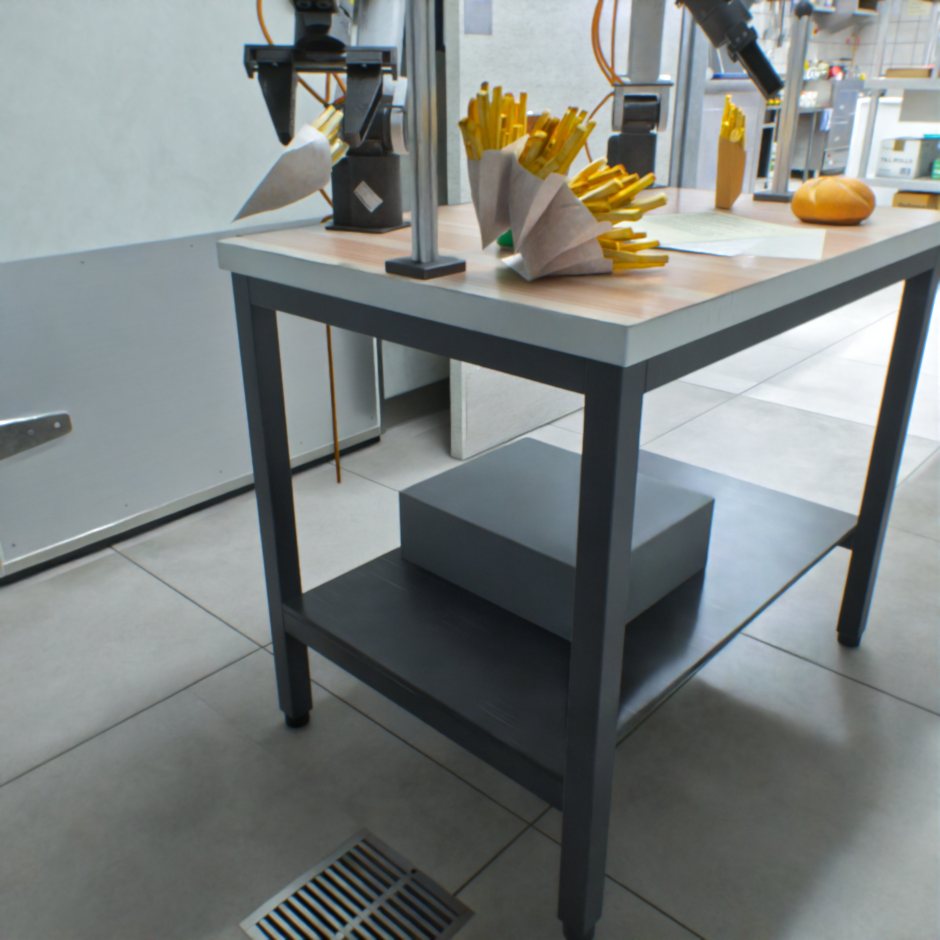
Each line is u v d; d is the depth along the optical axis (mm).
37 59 1513
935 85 3926
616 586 828
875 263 1063
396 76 882
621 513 797
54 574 1784
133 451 1847
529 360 798
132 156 1679
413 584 1301
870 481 1428
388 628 1198
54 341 1663
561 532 1205
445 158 2402
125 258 1722
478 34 1926
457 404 2236
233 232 1883
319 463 2273
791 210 1296
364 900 1075
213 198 1828
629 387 747
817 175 8286
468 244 1046
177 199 1770
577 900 988
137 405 1825
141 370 1811
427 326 878
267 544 1236
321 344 2145
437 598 1266
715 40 1148
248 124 1842
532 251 853
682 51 2557
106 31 1584
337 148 847
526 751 978
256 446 1177
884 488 1416
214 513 2030
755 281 851
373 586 1297
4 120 1500
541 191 807
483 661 1129
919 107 4064
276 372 1141
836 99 7987
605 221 831
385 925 1047
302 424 2168
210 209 1830
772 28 7998
